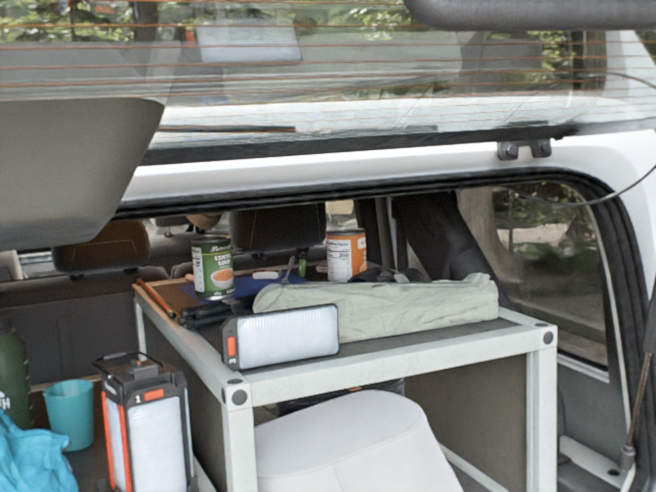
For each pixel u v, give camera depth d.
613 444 1.365
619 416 1.337
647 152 1.095
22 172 0.496
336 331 1.051
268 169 0.880
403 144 0.842
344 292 1.131
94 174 0.516
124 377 0.981
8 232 0.539
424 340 1.106
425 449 1.104
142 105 0.516
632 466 1.158
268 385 0.967
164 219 2.719
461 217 1.548
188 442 1.021
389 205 1.987
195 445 1.223
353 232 1.445
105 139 0.510
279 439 1.113
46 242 0.640
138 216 0.840
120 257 1.713
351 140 0.774
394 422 1.111
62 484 0.968
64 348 1.723
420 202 1.586
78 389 1.261
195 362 1.094
